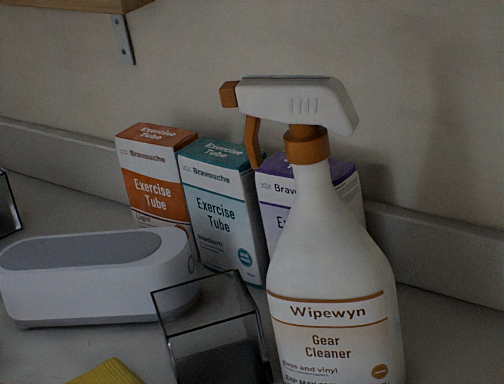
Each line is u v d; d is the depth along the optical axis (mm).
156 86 1130
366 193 987
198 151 1003
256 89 736
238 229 994
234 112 1063
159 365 927
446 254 923
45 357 969
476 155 877
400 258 965
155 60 1111
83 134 1270
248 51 1008
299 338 807
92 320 992
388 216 952
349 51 921
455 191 911
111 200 1258
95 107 1227
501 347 863
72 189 1307
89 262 975
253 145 766
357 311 780
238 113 1059
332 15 916
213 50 1042
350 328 788
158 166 1050
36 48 1257
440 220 923
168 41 1083
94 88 1211
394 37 880
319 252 774
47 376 940
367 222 974
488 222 900
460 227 906
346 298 778
